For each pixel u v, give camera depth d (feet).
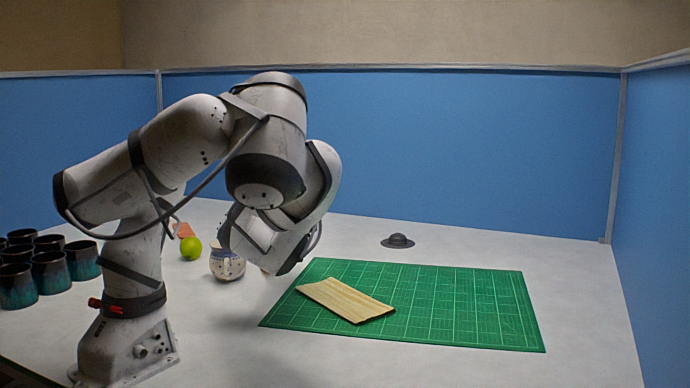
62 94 5.830
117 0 7.820
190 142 2.272
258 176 2.178
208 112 2.283
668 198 2.702
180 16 7.465
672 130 2.717
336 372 2.974
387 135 6.092
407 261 4.839
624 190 4.575
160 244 3.046
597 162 5.195
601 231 5.318
